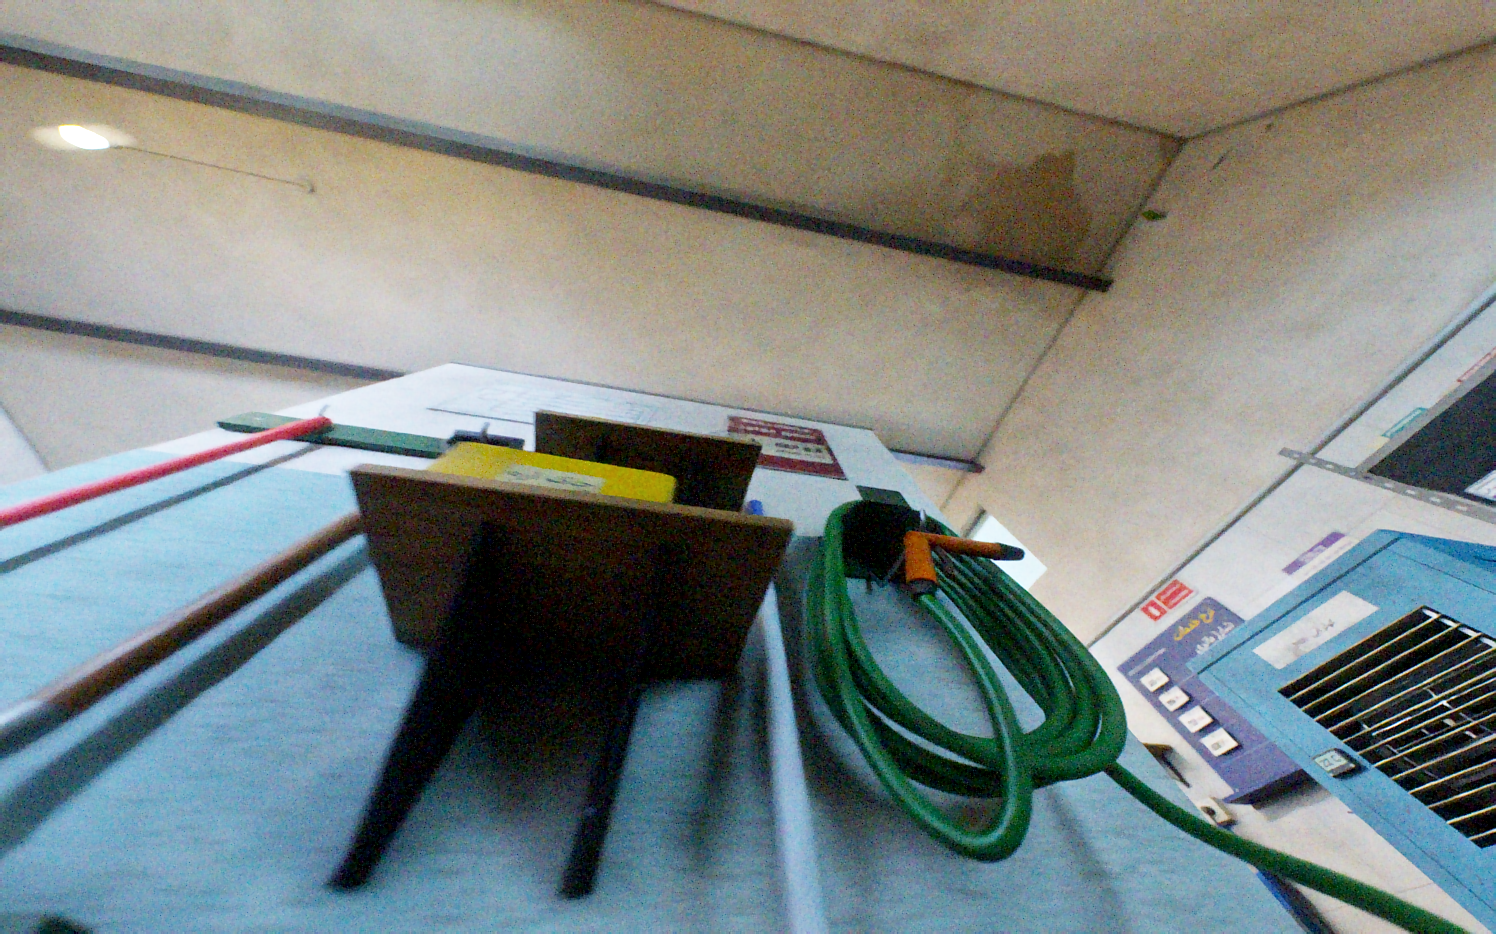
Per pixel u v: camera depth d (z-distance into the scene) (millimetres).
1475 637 916
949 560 545
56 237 2951
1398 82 1828
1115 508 2586
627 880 320
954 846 285
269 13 2368
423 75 2514
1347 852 1478
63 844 286
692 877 328
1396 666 1131
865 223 2952
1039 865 377
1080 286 3014
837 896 333
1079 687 450
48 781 313
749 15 2310
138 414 3687
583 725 418
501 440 869
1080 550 2744
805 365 3505
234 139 2668
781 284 3163
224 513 598
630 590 418
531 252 3030
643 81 2538
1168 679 2073
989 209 2914
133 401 3620
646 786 379
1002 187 2846
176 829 302
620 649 470
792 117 2636
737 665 516
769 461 1125
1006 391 3649
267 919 272
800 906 259
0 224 2905
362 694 408
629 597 424
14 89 2530
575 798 362
